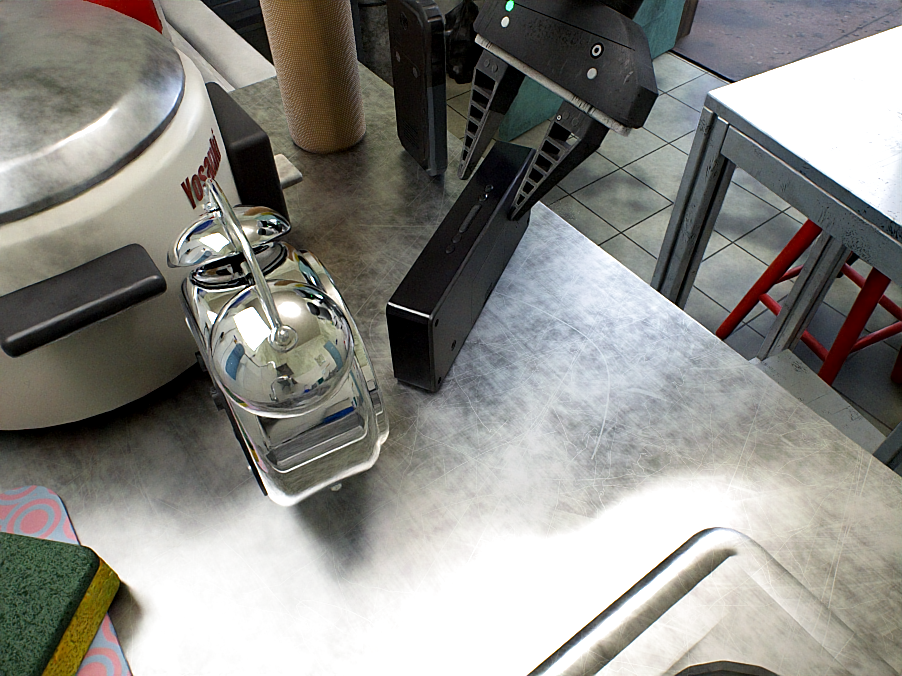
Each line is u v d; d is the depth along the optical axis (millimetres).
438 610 322
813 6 2608
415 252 480
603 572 332
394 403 398
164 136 337
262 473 279
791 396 397
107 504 359
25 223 297
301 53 491
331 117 531
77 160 305
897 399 1457
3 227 294
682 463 370
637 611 316
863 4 2609
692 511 352
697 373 409
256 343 248
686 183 829
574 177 1963
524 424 387
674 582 325
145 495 362
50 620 287
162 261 350
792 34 2474
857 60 784
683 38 2471
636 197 1901
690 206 837
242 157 414
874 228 631
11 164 293
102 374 363
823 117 712
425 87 471
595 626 313
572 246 482
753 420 387
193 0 835
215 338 252
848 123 704
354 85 529
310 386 253
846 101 730
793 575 331
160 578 333
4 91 313
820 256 1142
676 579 326
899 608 321
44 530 347
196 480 367
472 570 334
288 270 285
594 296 450
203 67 725
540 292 453
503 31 415
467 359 418
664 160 2008
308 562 337
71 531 346
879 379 1491
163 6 829
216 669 307
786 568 333
